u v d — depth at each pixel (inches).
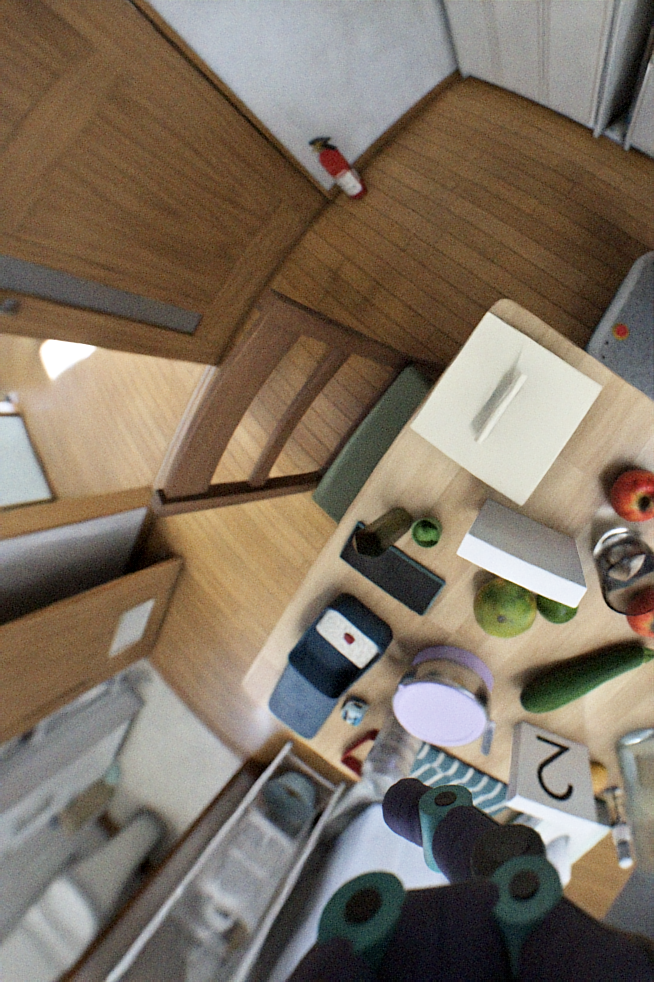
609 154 49.62
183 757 32.85
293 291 47.13
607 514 16.19
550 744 13.16
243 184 33.65
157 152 21.53
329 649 14.82
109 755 27.69
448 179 49.27
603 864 30.52
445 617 15.40
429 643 15.14
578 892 29.12
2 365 46.93
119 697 32.04
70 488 41.89
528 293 46.39
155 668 36.19
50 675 18.80
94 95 13.95
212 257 35.40
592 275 46.66
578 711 14.33
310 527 41.95
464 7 35.72
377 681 14.64
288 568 40.88
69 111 13.03
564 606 13.68
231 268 39.43
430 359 45.30
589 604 15.47
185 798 30.81
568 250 47.22
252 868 17.90
